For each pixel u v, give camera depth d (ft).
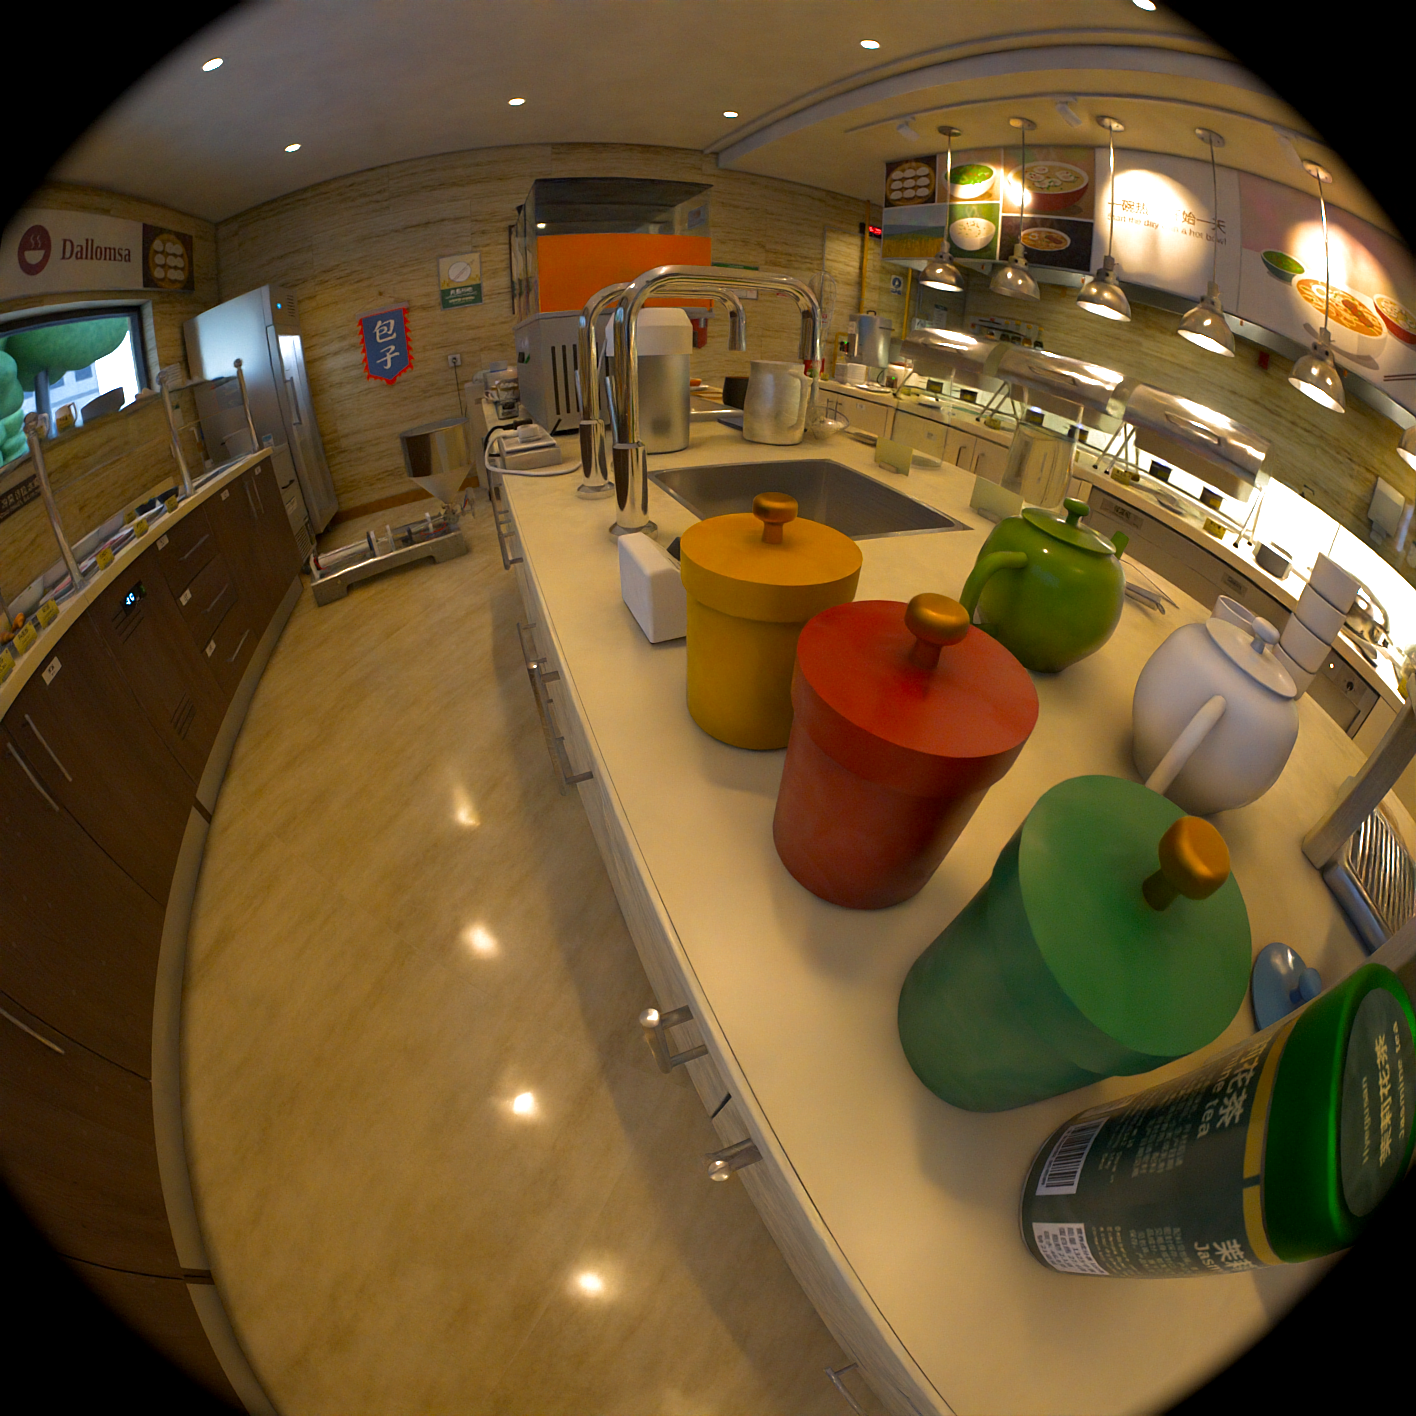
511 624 6.743
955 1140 0.430
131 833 2.438
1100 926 0.303
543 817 4.350
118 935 1.888
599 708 1.029
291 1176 1.712
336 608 7.313
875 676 0.538
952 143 4.789
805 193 9.357
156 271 2.898
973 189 5.432
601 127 6.141
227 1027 2.424
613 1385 1.006
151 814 2.787
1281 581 3.085
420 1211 1.824
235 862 3.621
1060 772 0.895
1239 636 0.660
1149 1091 0.307
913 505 2.182
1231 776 0.619
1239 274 2.301
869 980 0.614
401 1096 2.432
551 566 1.530
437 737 5.066
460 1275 1.521
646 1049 2.902
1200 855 0.256
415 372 9.503
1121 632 1.353
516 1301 1.449
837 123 5.086
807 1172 0.423
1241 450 3.107
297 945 3.143
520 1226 1.886
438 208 6.905
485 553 8.628
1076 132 2.657
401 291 7.992
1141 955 0.277
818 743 0.546
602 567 1.517
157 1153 1.142
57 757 1.677
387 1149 2.112
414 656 6.193
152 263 2.667
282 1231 1.327
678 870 0.753
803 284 1.273
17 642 1.306
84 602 2.073
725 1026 0.573
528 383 3.567
